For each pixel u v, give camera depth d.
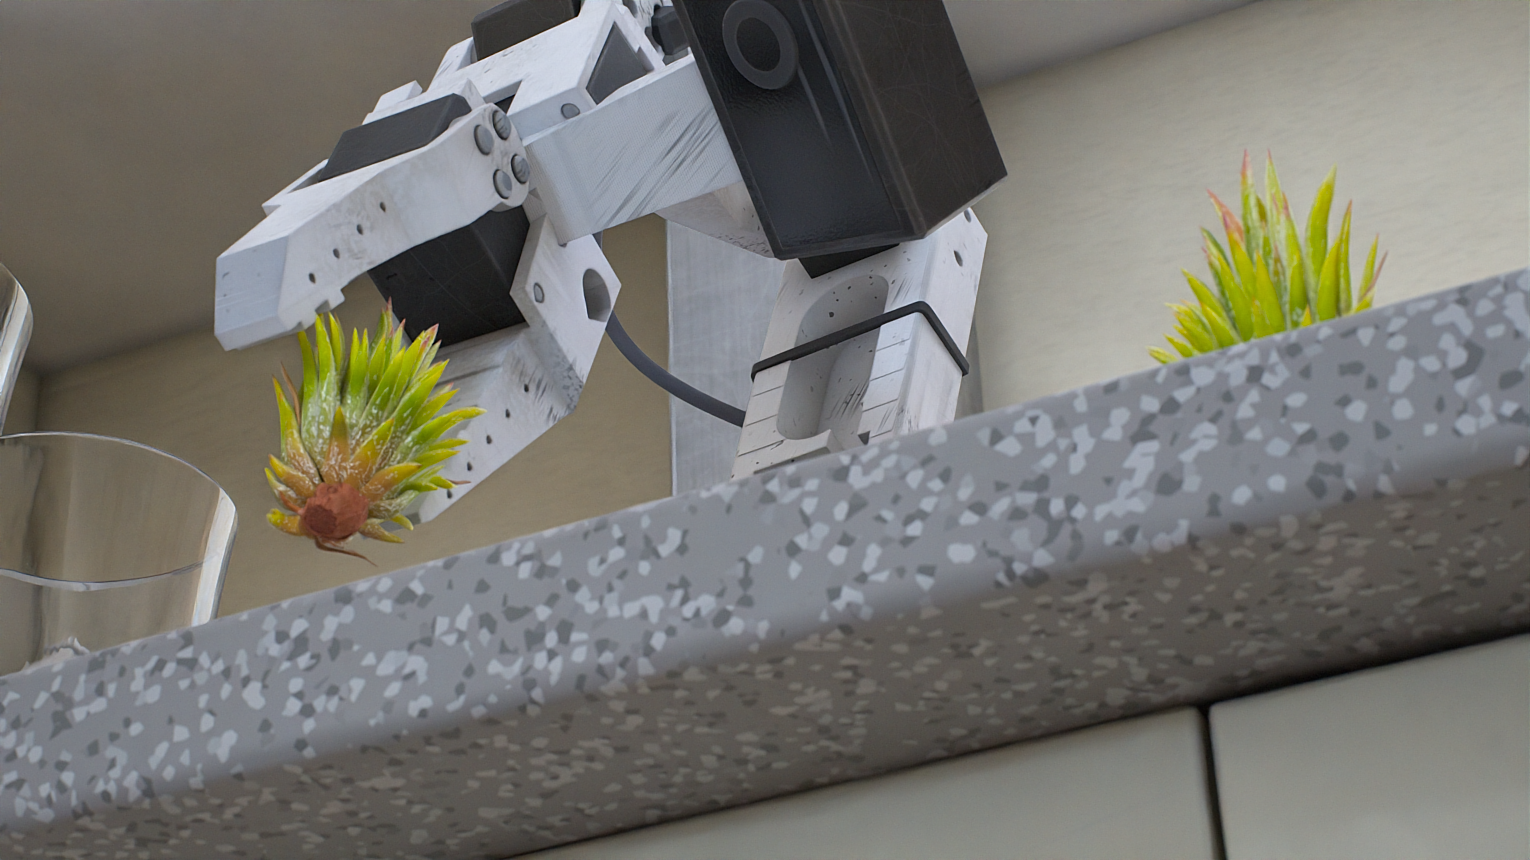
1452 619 0.404
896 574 0.397
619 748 0.428
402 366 0.556
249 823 0.446
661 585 0.413
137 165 3.642
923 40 0.604
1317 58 3.382
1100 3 3.447
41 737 0.449
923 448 0.404
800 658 0.406
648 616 0.411
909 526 0.399
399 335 0.571
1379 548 0.385
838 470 0.409
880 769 0.438
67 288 3.865
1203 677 0.416
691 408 3.147
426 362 0.582
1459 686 0.403
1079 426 0.395
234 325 0.546
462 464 0.586
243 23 3.417
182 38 3.436
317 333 0.551
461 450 0.587
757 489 0.413
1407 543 0.384
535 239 0.621
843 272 0.802
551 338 0.616
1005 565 0.390
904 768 0.438
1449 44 3.313
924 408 0.747
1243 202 0.465
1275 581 0.392
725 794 0.444
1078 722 0.427
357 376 0.547
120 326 3.947
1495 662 0.403
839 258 0.803
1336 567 0.389
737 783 0.440
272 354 3.879
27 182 3.663
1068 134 3.485
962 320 0.787
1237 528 0.380
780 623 0.402
